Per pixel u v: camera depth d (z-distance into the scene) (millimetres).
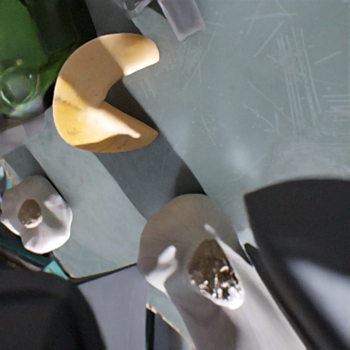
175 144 133
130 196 169
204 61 109
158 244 104
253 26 92
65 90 112
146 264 105
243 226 123
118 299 95
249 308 93
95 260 236
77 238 238
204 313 95
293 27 82
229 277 94
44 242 181
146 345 1278
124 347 91
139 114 140
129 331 95
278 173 103
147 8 116
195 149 127
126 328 94
